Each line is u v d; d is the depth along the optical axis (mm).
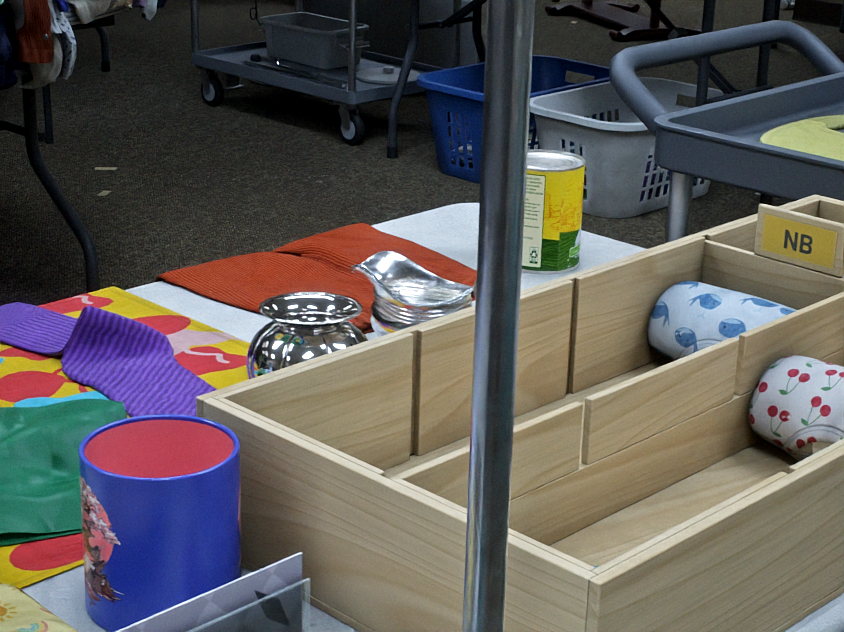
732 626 912
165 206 4350
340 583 949
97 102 5466
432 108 4667
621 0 7757
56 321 1393
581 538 1050
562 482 1031
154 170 4685
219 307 1453
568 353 1264
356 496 920
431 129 5240
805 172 1620
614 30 6783
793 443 1144
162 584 919
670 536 854
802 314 1195
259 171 4706
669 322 1300
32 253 3948
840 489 965
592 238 1677
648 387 1074
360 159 4864
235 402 1017
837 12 7212
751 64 6386
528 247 1560
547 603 832
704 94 4152
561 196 1543
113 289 1486
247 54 5526
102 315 1309
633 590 827
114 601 928
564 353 1251
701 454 1144
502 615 750
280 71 5226
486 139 674
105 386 1263
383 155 4915
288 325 1145
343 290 1489
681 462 1127
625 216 4362
